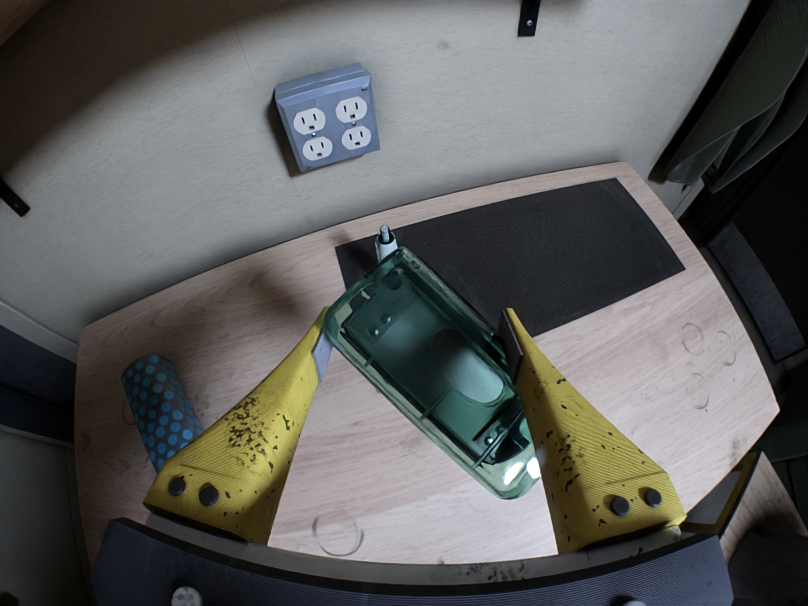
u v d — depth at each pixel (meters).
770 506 0.310
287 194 0.440
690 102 0.442
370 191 0.489
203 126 0.300
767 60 0.219
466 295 0.431
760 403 0.311
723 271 1.369
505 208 0.496
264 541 0.057
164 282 0.489
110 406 0.383
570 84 0.386
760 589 0.185
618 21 0.284
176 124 0.282
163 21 0.179
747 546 0.275
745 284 1.211
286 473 0.074
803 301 0.826
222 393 0.390
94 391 0.395
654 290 0.417
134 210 0.347
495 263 0.450
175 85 0.243
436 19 0.273
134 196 0.330
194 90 0.258
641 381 0.359
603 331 0.396
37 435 0.818
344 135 0.330
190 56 0.224
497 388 0.132
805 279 0.794
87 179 0.272
